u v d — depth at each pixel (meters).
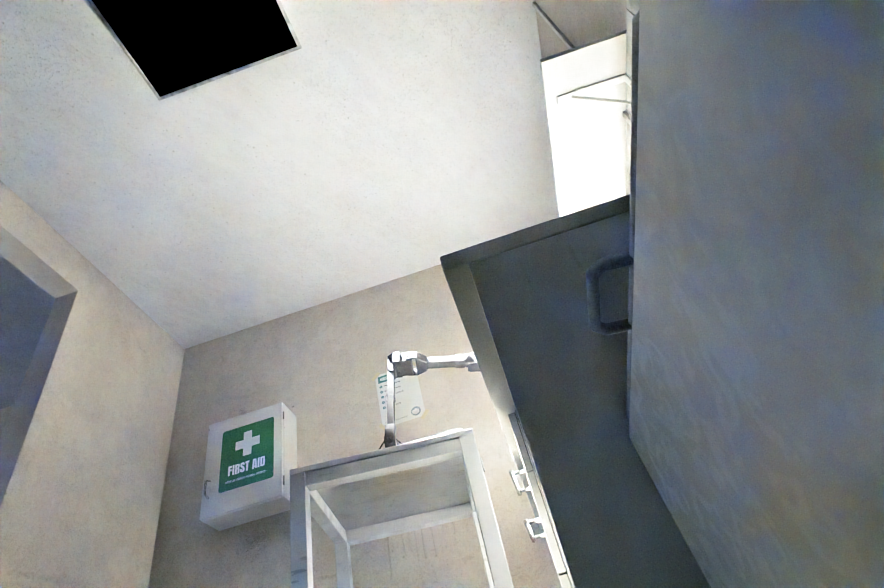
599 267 0.382
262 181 2.451
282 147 2.349
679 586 0.552
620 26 1.403
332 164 2.459
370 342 2.825
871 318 0.172
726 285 0.256
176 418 2.832
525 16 2.142
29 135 2.098
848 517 0.225
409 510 1.673
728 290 0.256
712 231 0.251
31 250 2.247
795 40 0.164
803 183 0.180
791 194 0.188
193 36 1.947
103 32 1.893
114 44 1.927
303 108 2.240
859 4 0.145
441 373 2.594
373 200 2.649
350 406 2.606
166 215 2.479
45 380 2.112
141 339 2.780
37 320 2.777
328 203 2.609
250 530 2.331
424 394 2.545
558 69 1.399
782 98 0.176
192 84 2.068
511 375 0.759
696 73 0.218
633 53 0.267
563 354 0.759
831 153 0.164
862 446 0.199
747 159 0.206
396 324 2.858
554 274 0.854
